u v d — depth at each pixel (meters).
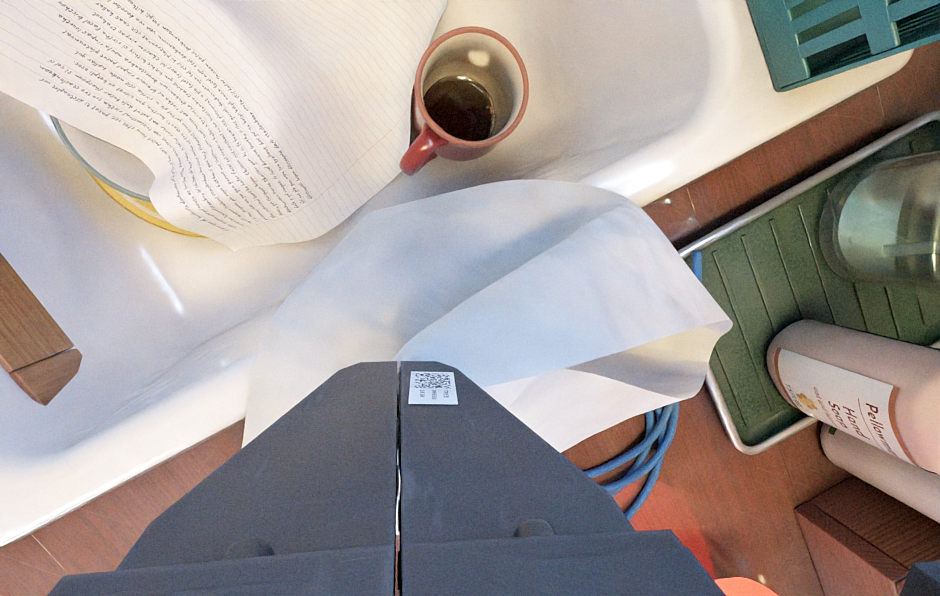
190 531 0.060
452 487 0.071
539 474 0.075
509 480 0.073
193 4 0.285
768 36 0.211
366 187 0.390
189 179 0.311
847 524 0.270
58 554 0.230
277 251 0.394
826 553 0.283
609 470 0.263
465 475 0.074
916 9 0.157
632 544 0.053
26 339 0.261
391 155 0.389
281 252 0.395
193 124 0.320
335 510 0.064
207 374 0.225
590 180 0.225
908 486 0.232
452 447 0.081
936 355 0.189
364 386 0.104
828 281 0.258
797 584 0.309
